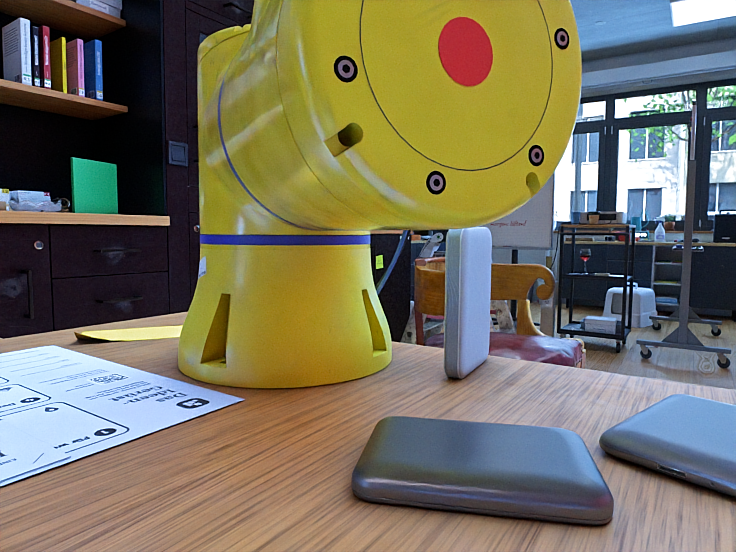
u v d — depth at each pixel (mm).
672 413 292
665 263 5301
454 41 217
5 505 214
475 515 211
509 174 236
